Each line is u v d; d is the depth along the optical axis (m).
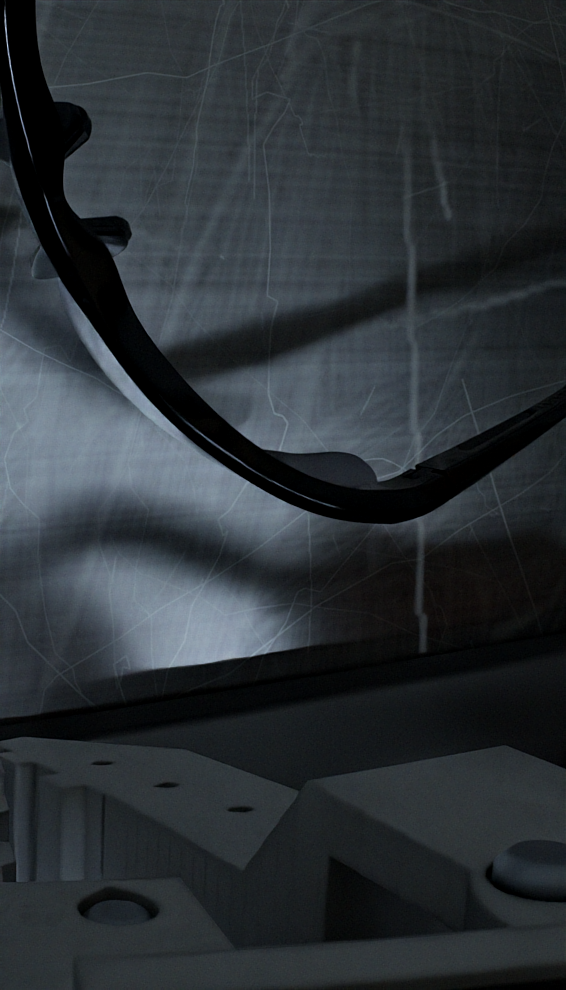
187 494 0.258
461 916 0.075
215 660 0.266
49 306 0.239
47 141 0.197
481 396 0.291
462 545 0.294
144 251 0.247
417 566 0.289
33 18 0.188
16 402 0.238
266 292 0.261
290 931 0.090
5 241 0.233
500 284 0.290
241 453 0.209
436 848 0.077
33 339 0.238
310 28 0.258
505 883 0.072
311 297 0.266
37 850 0.124
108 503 0.250
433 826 0.080
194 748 0.250
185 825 0.108
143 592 0.256
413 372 0.281
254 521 0.267
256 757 0.257
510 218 0.289
